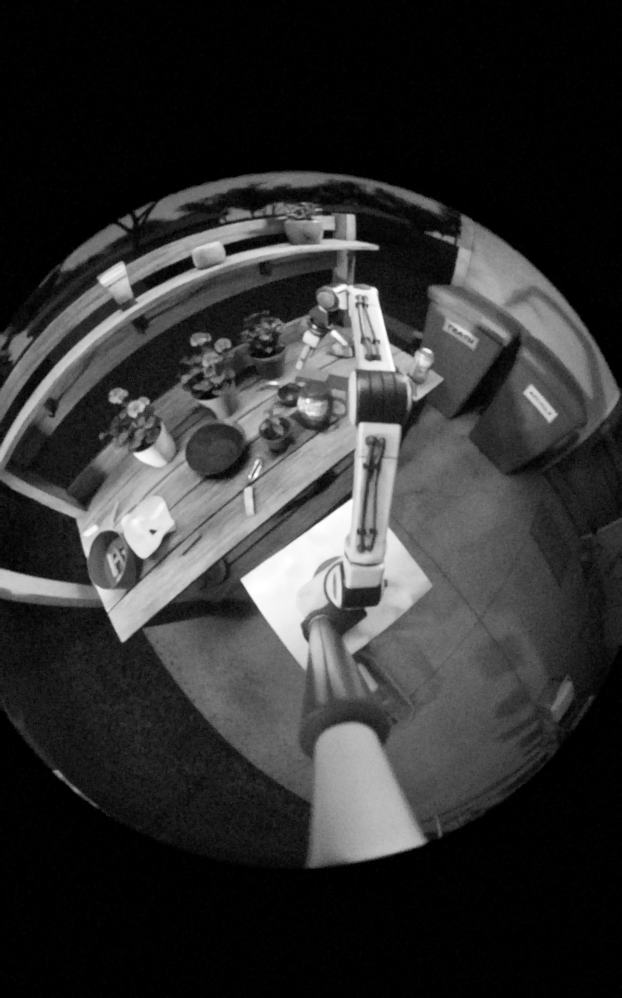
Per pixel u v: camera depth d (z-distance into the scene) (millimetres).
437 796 647
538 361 555
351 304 242
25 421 224
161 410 650
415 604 1240
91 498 644
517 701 869
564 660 834
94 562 519
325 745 75
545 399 683
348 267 501
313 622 438
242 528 565
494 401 1075
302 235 293
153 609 521
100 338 255
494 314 657
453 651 1121
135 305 275
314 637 293
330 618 450
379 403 202
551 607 1055
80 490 599
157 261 237
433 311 922
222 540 560
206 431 623
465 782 640
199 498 599
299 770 955
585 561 995
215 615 1316
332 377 687
